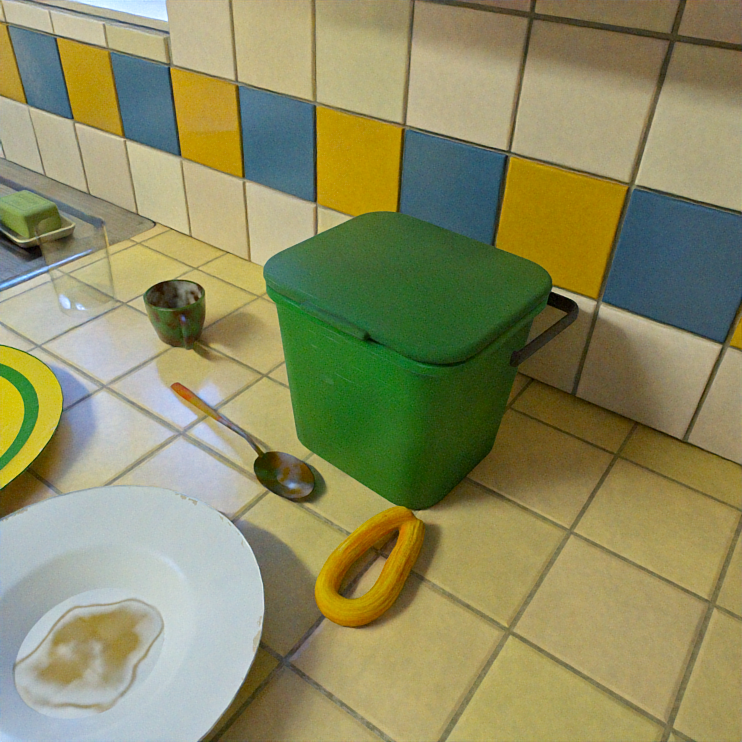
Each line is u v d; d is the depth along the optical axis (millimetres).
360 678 432
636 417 636
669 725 416
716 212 511
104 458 578
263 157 760
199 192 853
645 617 476
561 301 562
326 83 663
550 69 532
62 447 587
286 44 668
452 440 502
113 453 583
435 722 412
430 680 433
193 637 424
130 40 796
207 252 882
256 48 692
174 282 718
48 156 1018
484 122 585
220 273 840
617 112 518
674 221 532
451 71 581
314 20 641
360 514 540
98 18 820
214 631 423
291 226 785
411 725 410
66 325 735
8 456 551
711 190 505
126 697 411
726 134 482
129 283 811
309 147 714
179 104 798
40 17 873
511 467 589
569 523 542
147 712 384
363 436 525
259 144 754
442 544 520
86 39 841
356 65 633
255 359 700
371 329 447
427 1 567
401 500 539
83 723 392
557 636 461
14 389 622
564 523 541
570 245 593
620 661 449
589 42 506
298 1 637
